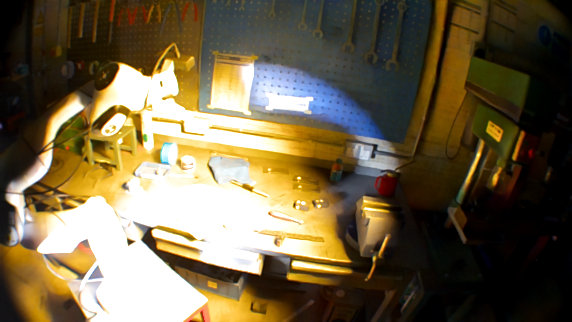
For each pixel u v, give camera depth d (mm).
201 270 1636
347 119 1450
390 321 1397
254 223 1113
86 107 497
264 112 1481
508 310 1642
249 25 1282
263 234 1063
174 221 1043
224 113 1506
